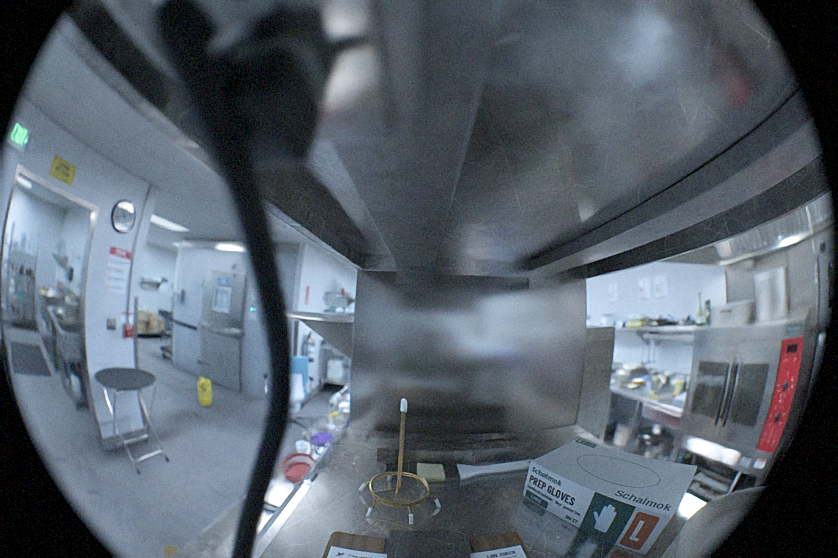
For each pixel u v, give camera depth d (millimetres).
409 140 102
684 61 54
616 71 84
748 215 125
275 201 233
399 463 276
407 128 95
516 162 191
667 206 175
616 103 105
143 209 1586
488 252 508
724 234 173
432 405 521
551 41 82
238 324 3619
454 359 541
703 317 1353
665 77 71
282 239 3744
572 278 561
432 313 563
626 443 1610
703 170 120
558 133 147
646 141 126
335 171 225
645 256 356
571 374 518
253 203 59
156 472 876
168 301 5636
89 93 409
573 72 96
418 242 370
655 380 1514
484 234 391
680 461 867
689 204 149
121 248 1356
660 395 1398
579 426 486
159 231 3571
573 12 63
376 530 201
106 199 1124
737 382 481
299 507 219
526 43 87
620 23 57
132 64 51
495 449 386
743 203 132
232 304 3688
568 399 505
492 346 543
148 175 1489
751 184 77
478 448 392
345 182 247
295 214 278
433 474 333
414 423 513
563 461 257
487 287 570
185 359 3539
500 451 385
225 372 3450
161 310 5111
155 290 5118
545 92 115
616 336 2894
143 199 1589
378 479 324
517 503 246
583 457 252
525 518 207
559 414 499
